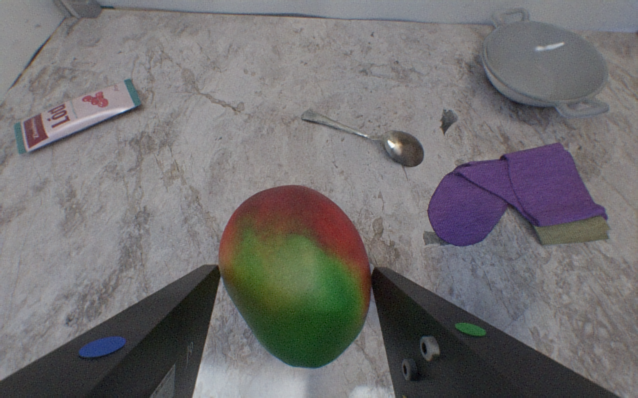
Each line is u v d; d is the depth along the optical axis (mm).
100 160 379
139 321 71
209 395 263
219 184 359
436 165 365
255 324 120
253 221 128
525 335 279
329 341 114
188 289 95
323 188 354
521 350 64
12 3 435
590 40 462
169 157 379
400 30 482
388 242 322
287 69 447
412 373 88
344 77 437
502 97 413
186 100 422
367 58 454
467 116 399
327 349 115
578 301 292
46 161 380
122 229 336
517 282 301
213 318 291
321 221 126
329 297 113
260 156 377
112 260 320
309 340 113
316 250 117
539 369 57
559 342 276
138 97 410
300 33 484
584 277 302
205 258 319
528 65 429
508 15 420
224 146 385
